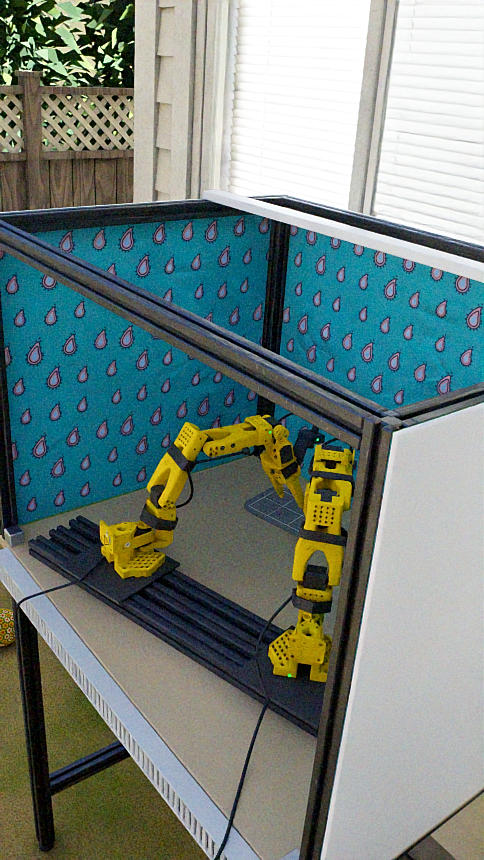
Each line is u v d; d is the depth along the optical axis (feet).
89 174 14.835
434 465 1.985
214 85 6.010
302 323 5.231
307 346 5.242
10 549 4.596
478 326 4.091
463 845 5.520
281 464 4.474
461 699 2.694
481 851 5.391
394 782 2.619
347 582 2.109
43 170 14.244
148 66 6.528
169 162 6.679
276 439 4.434
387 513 1.934
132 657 3.826
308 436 4.534
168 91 6.433
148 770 3.362
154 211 4.439
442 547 2.178
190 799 3.109
